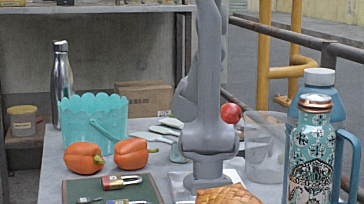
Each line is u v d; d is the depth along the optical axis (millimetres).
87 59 2570
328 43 1476
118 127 1285
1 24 2434
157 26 2613
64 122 1267
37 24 2472
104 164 1219
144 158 1172
